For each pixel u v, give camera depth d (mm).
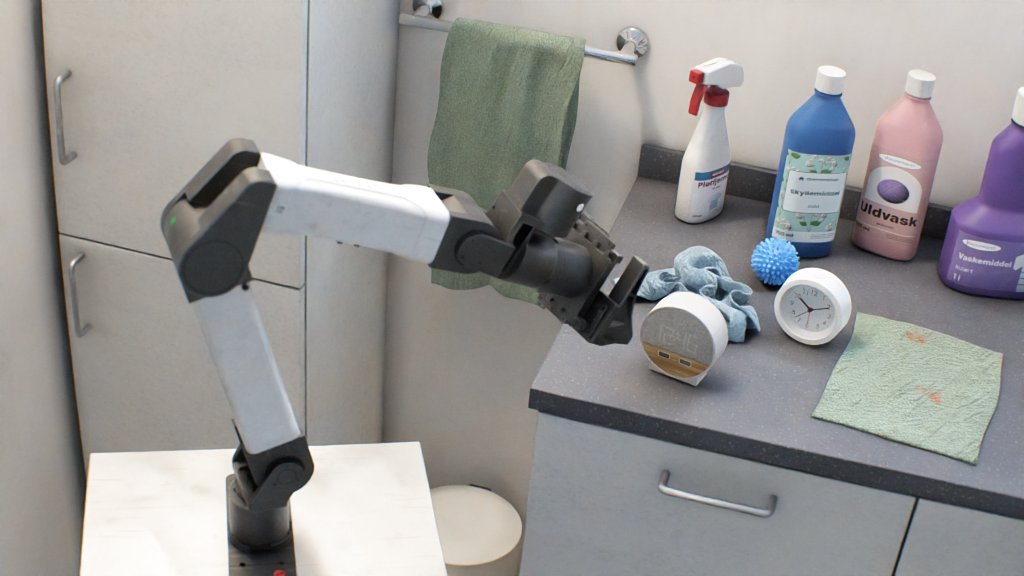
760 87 2006
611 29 2029
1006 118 1918
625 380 1653
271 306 1989
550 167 1382
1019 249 1841
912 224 1919
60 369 2174
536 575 1768
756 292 1849
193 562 1429
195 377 2098
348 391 2270
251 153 1255
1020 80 1885
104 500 1498
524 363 2358
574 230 1476
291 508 1517
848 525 1596
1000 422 1632
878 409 1635
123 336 2101
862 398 1652
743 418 1605
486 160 2096
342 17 1882
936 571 1592
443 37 2111
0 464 2043
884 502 1566
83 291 2081
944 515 1552
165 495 1515
